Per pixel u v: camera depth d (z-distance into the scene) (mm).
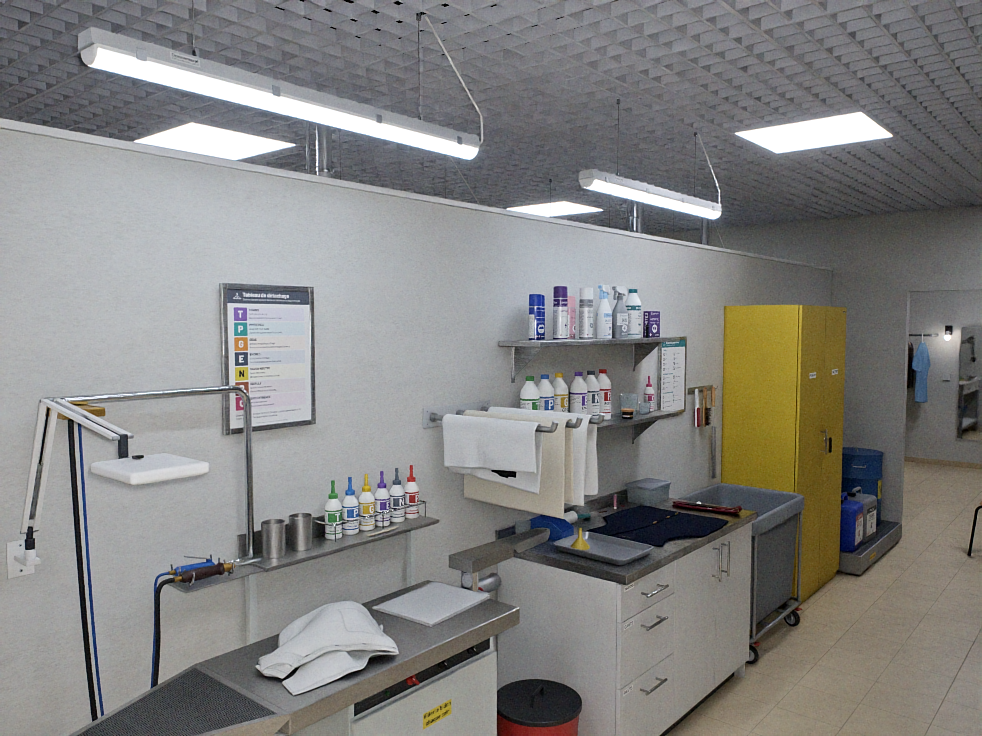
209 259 2264
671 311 4505
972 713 3639
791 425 4825
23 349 1898
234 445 2352
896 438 6528
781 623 4715
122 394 2035
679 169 4619
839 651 4316
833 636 4522
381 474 2718
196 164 2221
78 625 2025
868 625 4688
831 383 5263
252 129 3719
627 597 2981
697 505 3954
